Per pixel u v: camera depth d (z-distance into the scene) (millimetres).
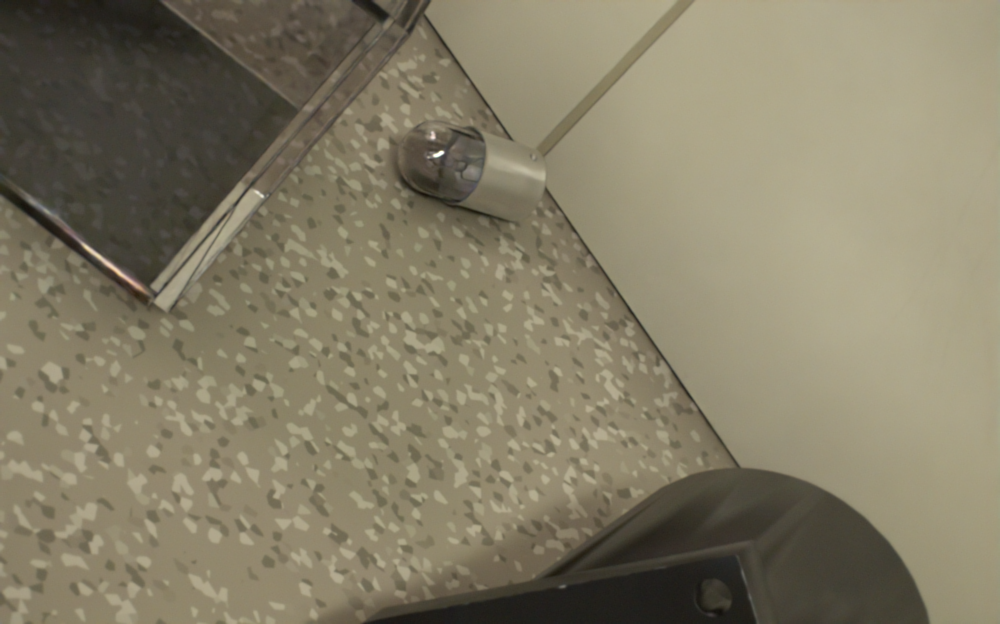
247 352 436
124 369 414
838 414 489
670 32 500
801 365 493
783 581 366
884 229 477
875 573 385
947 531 478
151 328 425
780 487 395
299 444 430
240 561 403
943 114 465
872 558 387
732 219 498
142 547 392
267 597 402
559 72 518
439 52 534
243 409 426
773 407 498
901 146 472
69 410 401
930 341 474
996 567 472
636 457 487
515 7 523
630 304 516
